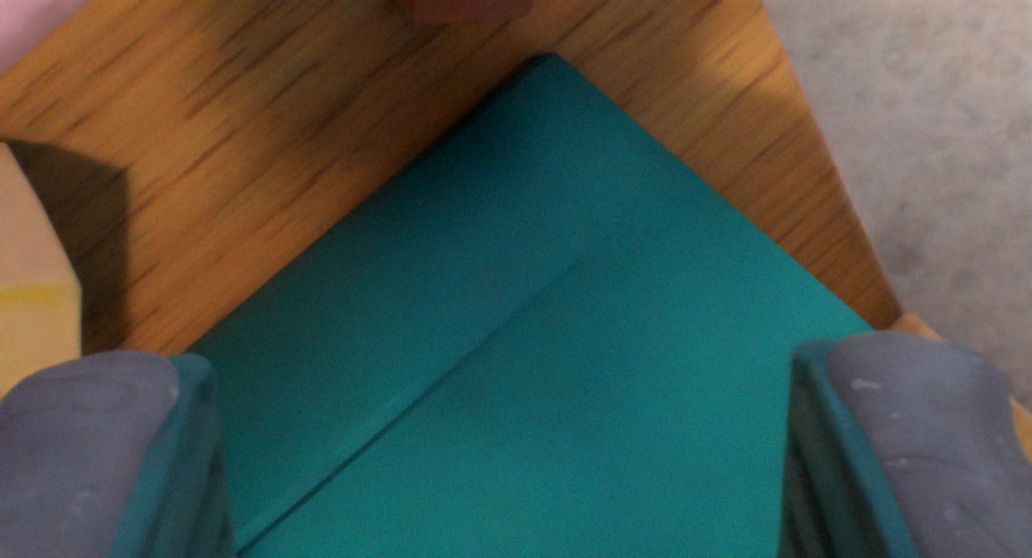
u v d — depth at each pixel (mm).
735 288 232
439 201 263
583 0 273
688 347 230
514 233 253
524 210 255
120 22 229
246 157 254
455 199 262
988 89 424
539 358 239
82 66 229
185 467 102
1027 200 402
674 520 217
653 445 224
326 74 253
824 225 346
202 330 270
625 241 244
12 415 103
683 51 292
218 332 267
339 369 253
